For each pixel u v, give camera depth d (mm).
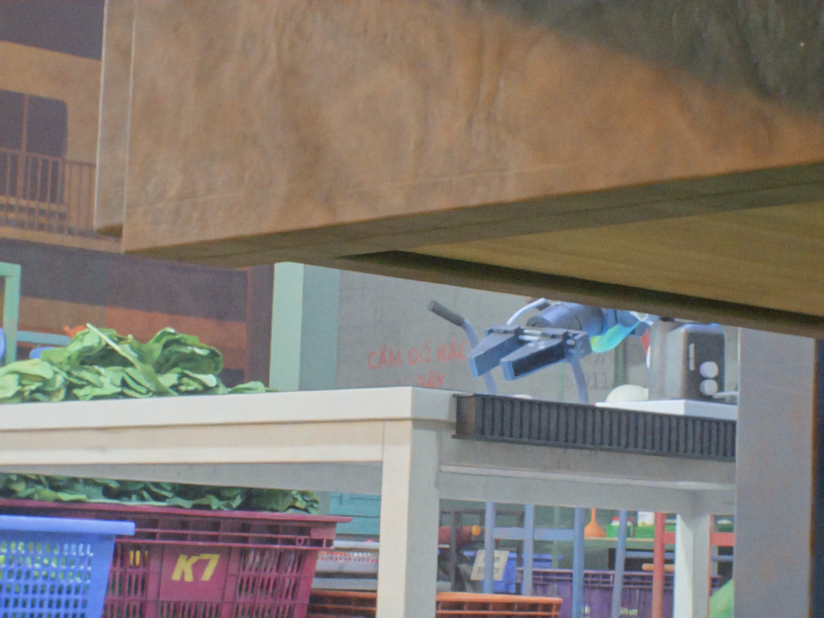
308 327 4720
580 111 393
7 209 26513
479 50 414
